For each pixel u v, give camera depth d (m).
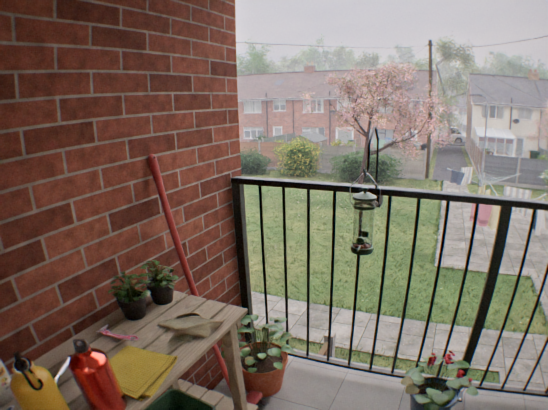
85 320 0.939
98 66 0.880
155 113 1.122
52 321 0.833
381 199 1.355
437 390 1.262
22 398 0.452
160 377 0.737
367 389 1.604
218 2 1.307
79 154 0.881
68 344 0.837
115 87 0.952
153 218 1.180
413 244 1.360
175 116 1.212
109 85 0.931
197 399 1.117
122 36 0.930
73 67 0.808
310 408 1.498
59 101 0.794
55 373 0.719
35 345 0.780
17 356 0.459
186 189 1.323
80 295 0.922
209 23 1.285
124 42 0.943
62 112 0.809
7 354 0.704
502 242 1.204
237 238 1.661
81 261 0.922
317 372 1.751
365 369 1.627
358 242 1.171
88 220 0.935
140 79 1.034
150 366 0.771
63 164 0.839
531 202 1.118
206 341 0.892
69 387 0.680
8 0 0.604
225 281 1.645
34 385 0.463
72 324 0.895
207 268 1.503
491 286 1.266
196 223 1.403
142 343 0.871
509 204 1.152
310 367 1.792
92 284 0.962
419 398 1.229
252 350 1.582
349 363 1.661
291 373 1.749
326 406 1.507
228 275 1.664
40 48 0.707
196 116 1.318
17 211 0.731
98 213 0.966
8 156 0.692
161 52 1.091
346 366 1.663
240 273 1.721
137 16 0.960
